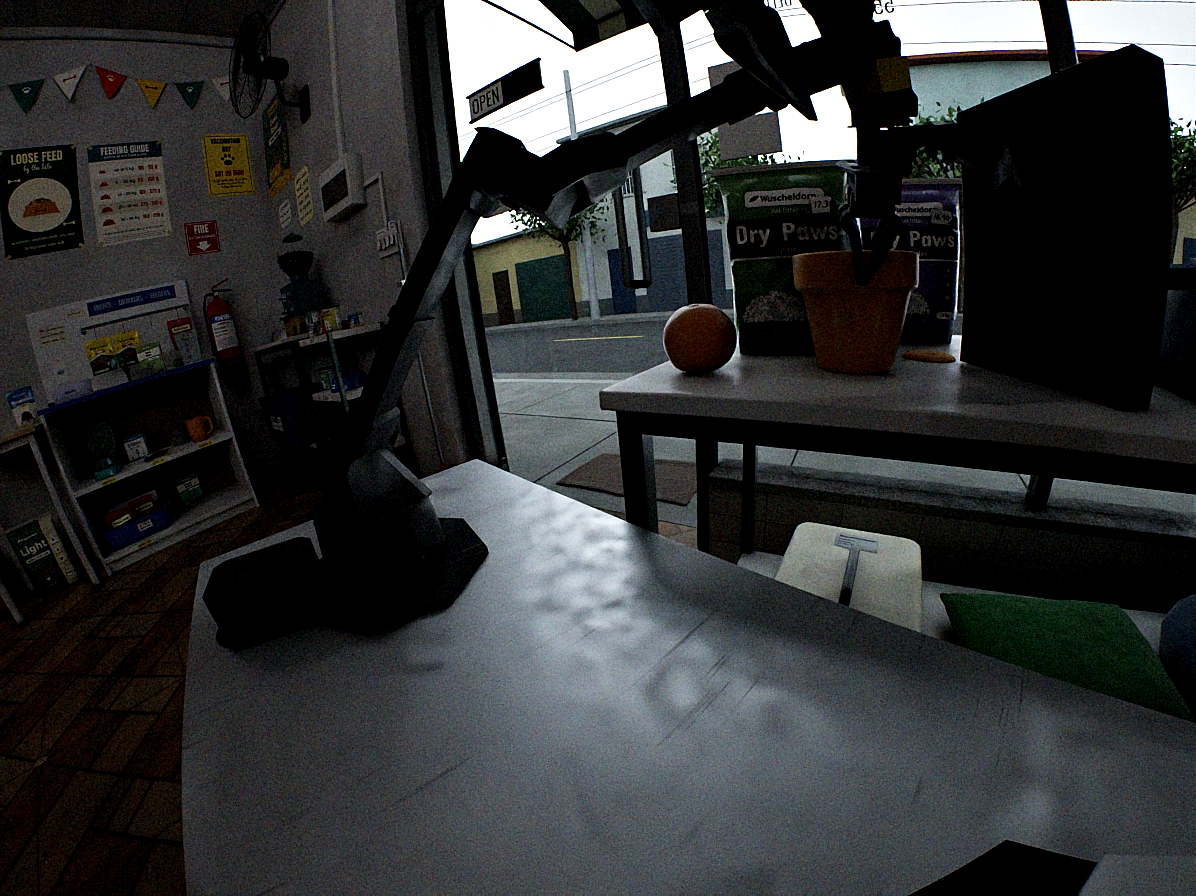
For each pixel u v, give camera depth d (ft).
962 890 0.340
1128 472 0.684
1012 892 0.303
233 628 1.070
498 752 0.767
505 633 1.116
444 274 1.116
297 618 1.166
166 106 5.003
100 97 3.991
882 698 0.734
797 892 0.440
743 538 3.371
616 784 0.681
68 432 4.743
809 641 0.936
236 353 6.879
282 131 6.077
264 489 7.761
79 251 4.494
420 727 0.831
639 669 0.950
